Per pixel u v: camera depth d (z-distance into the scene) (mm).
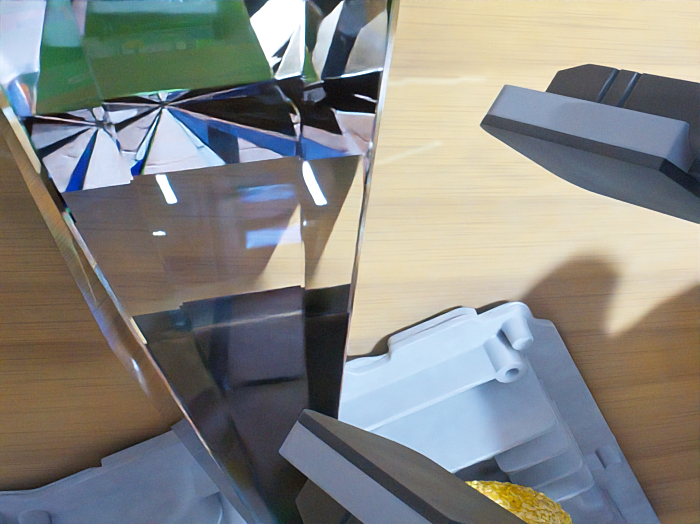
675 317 387
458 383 335
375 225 307
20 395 299
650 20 294
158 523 318
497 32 278
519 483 357
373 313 330
